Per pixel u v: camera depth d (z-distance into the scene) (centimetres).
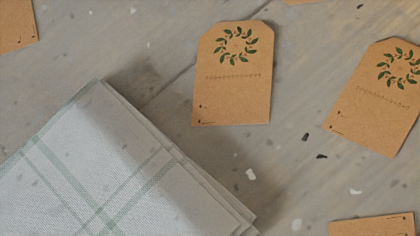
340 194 68.8
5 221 72.1
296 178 70.0
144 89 75.5
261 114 72.4
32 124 76.4
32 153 73.8
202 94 74.1
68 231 70.7
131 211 70.3
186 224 68.9
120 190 71.1
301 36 74.4
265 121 72.1
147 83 75.6
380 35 73.0
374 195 68.2
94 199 71.3
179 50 76.2
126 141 72.6
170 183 70.5
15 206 72.4
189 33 76.5
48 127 74.4
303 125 71.4
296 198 69.4
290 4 75.6
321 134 70.9
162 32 77.1
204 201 69.4
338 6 74.7
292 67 73.5
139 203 70.4
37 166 73.3
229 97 73.5
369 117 70.5
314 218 68.5
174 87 75.0
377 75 71.6
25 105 77.2
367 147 69.6
